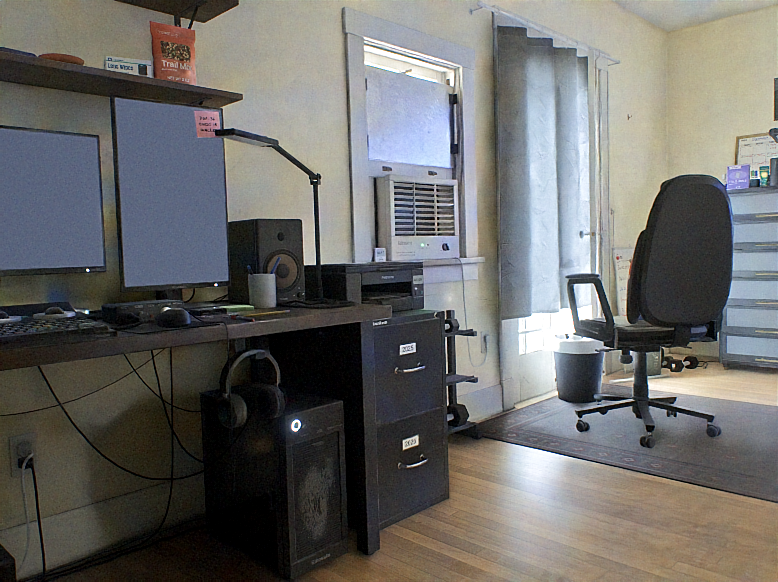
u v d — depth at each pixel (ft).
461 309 10.699
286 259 6.636
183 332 4.602
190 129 6.146
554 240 12.086
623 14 14.801
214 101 6.832
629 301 9.005
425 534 6.644
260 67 7.799
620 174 14.844
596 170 13.522
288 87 8.102
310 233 8.396
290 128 8.136
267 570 5.989
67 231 5.420
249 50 7.684
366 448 6.126
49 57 5.571
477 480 8.139
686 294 9.008
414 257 9.604
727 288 9.167
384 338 6.761
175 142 6.057
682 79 16.351
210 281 6.315
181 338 4.592
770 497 7.281
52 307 4.666
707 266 9.010
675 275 8.903
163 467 7.006
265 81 7.855
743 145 15.405
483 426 10.526
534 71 11.862
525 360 12.126
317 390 7.118
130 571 6.049
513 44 11.221
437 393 7.397
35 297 6.063
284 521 5.692
